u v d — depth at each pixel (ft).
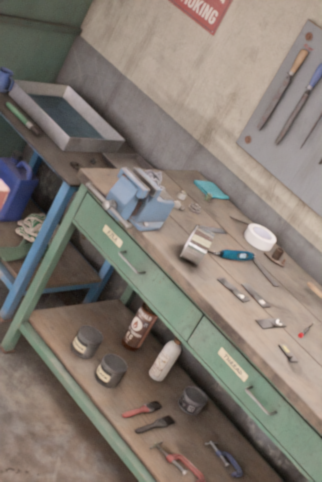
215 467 10.446
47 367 11.495
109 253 9.986
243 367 8.807
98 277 12.763
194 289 9.090
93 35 13.029
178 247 9.650
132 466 9.937
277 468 11.208
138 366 11.418
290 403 8.459
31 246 12.474
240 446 11.014
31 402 10.789
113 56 12.776
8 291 12.483
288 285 10.153
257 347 8.671
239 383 8.850
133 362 11.440
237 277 9.718
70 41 13.270
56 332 11.196
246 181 11.314
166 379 11.469
